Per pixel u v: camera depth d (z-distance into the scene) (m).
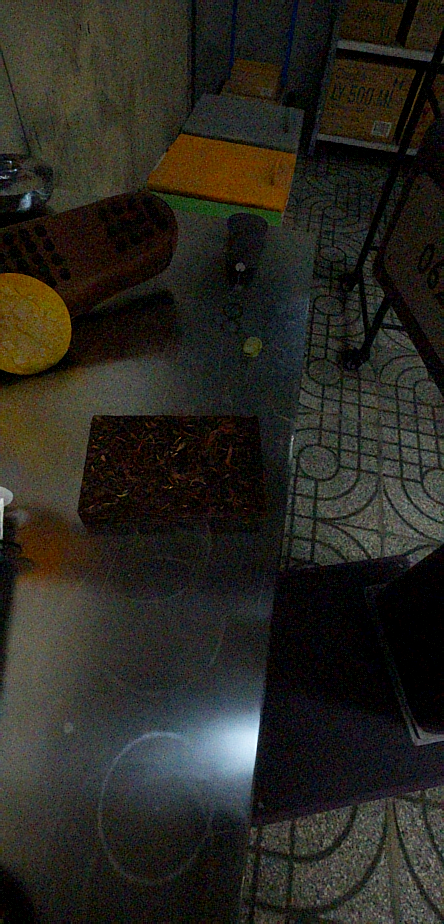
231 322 0.460
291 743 0.713
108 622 0.282
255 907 0.775
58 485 0.335
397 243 0.236
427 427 1.453
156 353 0.425
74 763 0.238
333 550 1.175
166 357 0.423
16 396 0.380
